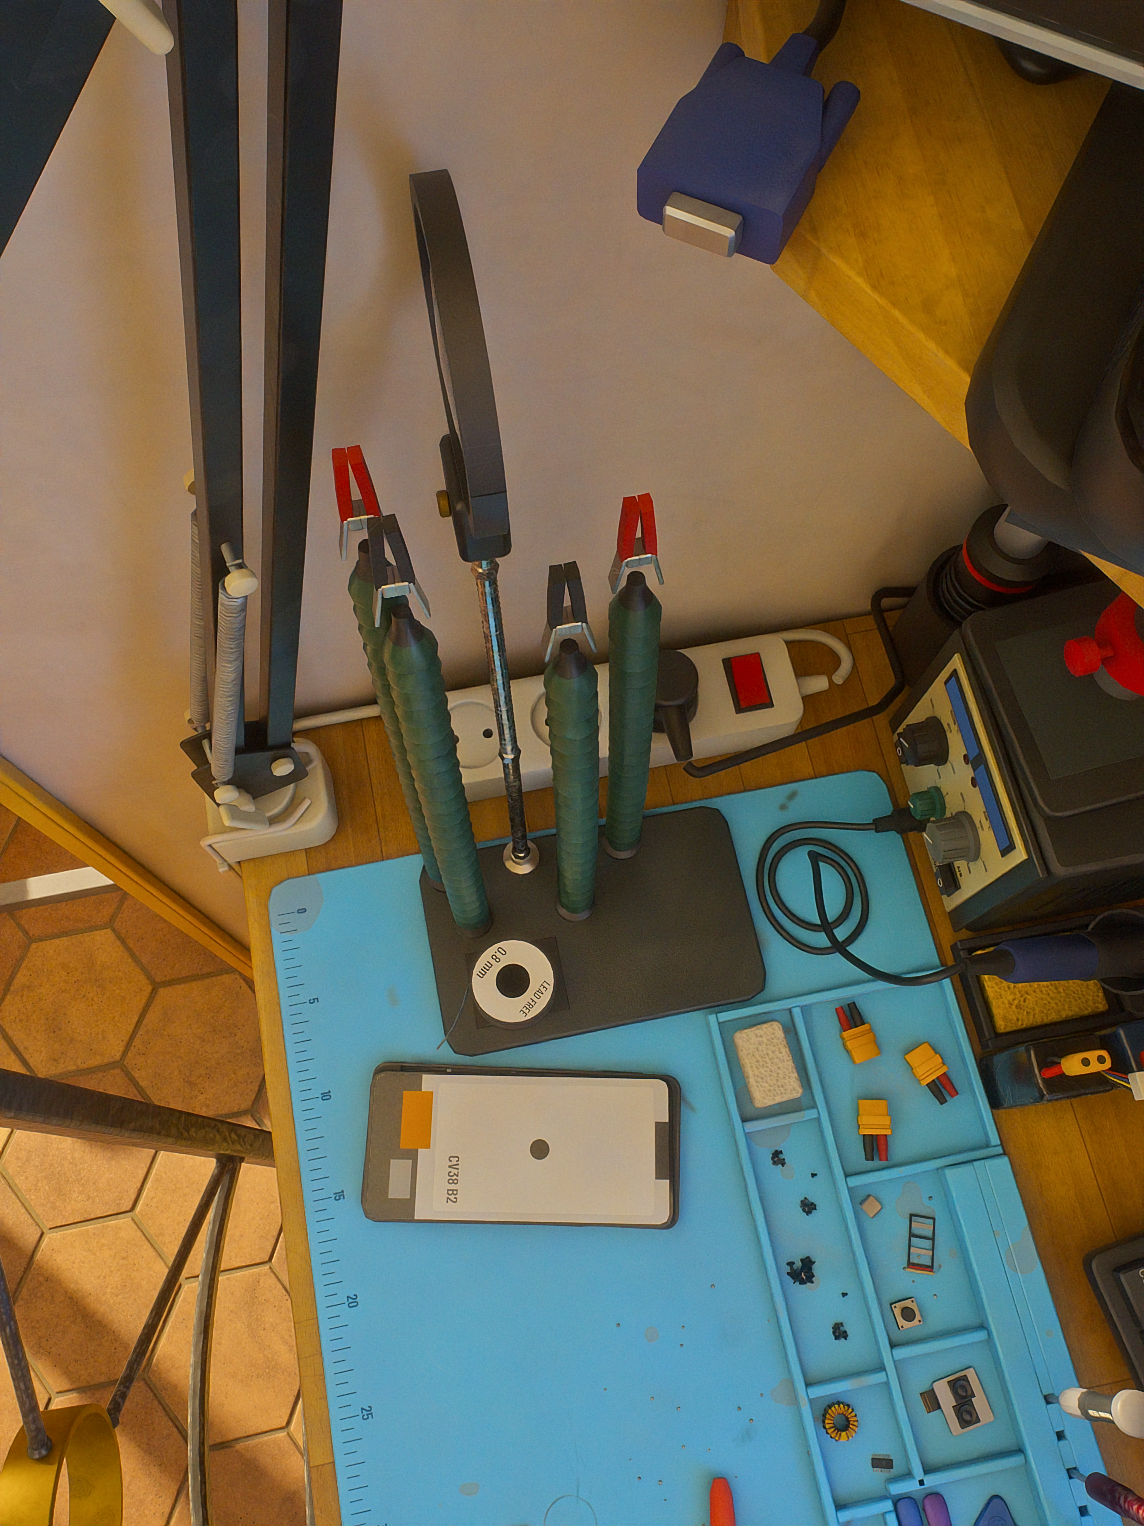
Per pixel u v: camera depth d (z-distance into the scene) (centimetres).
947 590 64.8
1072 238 25.0
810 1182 64.2
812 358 50.3
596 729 47.0
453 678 73.2
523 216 39.8
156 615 59.1
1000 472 24.1
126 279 38.9
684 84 36.3
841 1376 61.2
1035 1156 65.1
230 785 59.7
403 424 48.7
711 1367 61.3
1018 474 23.7
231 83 28.2
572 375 48.1
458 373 31.6
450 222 31.7
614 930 67.4
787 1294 62.4
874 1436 60.4
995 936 67.2
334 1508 59.5
